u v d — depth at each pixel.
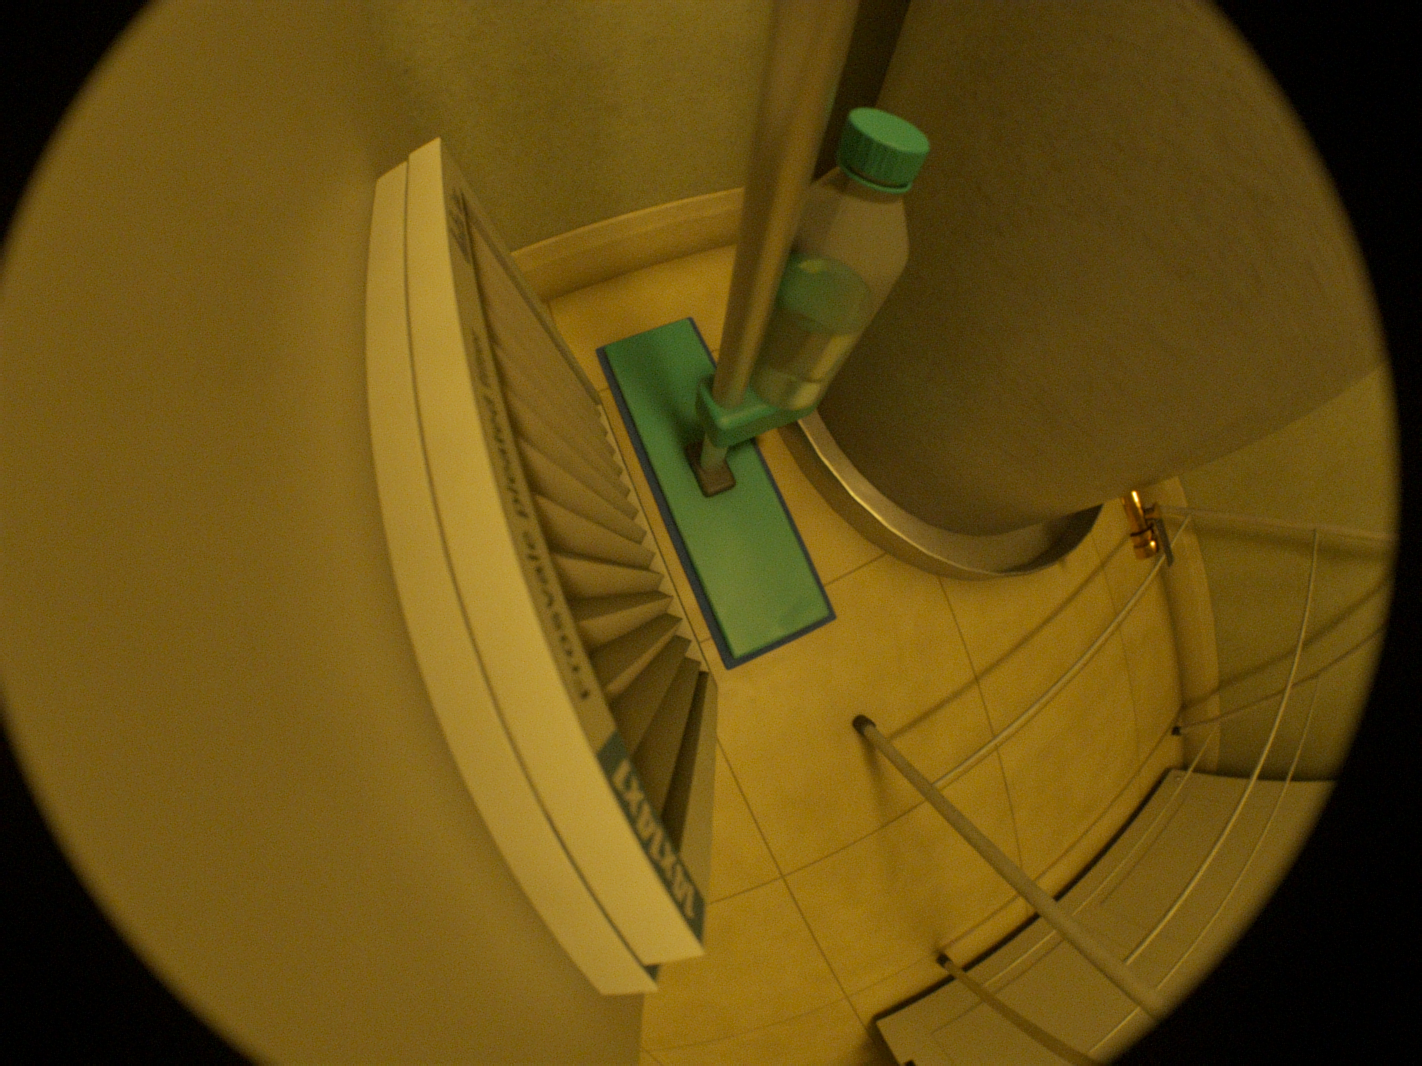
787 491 0.467
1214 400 0.109
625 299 0.535
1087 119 0.084
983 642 0.419
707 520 0.436
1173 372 0.123
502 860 0.079
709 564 0.424
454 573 0.101
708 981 0.296
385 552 0.101
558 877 0.078
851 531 0.456
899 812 0.366
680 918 0.075
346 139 0.115
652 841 0.089
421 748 0.078
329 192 0.102
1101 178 0.098
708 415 0.297
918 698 0.404
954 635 0.423
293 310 0.080
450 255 0.130
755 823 0.368
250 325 0.062
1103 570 0.439
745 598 0.415
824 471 0.424
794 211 0.130
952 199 0.190
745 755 0.391
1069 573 0.439
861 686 0.410
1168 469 0.181
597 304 0.533
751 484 0.447
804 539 0.453
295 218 0.081
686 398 0.472
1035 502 0.307
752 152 0.113
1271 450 0.187
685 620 0.405
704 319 0.527
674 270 0.549
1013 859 0.327
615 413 0.490
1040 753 0.373
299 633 0.058
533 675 0.094
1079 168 0.105
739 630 0.407
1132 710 0.374
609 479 0.365
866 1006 0.262
